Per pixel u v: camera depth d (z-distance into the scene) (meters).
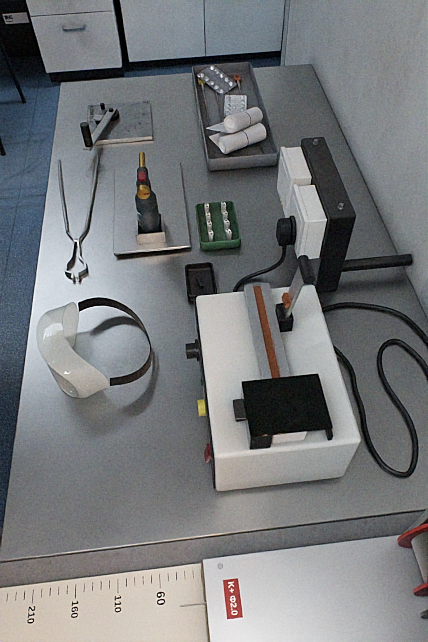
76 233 0.979
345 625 0.565
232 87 1.266
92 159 1.118
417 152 0.822
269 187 1.049
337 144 1.133
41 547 0.641
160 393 0.768
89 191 1.053
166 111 1.226
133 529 0.651
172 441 0.722
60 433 0.732
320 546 0.614
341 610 0.573
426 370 0.776
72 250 0.938
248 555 0.610
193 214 1.005
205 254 0.939
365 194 1.030
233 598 0.583
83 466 0.702
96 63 2.843
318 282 0.855
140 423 0.739
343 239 0.780
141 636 0.577
